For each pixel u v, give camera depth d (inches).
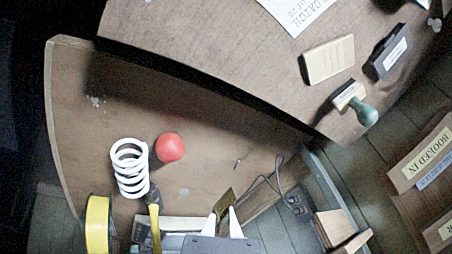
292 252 22.59
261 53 7.44
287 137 19.68
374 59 8.73
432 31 7.55
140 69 9.08
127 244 30.63
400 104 14.76
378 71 9.44
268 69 8.24
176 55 6.25
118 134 11.94
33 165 36.34
